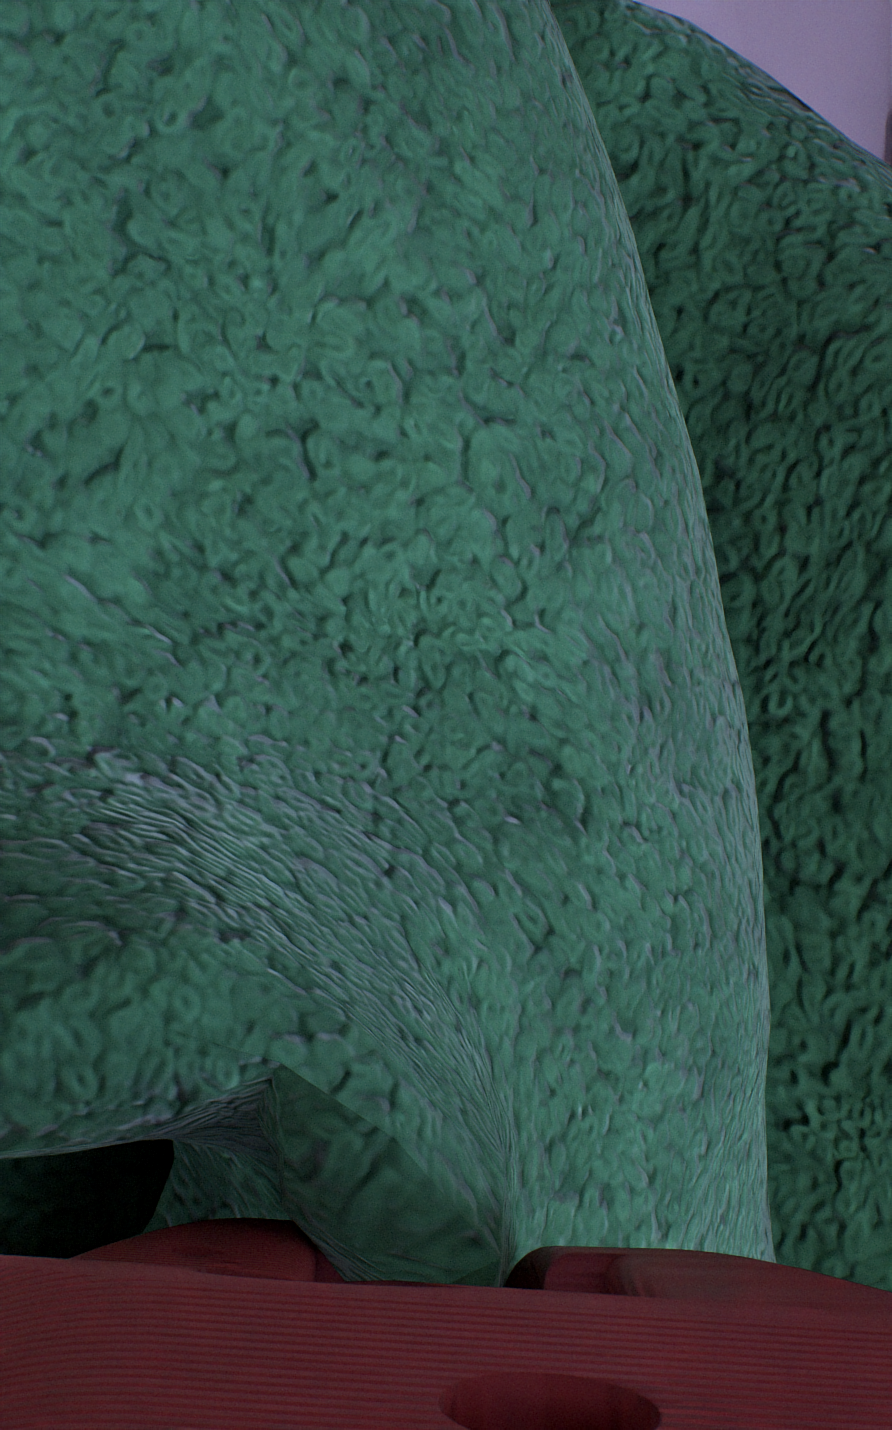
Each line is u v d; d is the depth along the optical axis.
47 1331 0.053
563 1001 0.140
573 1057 0.139
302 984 0.120
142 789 0.128
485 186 0.147
